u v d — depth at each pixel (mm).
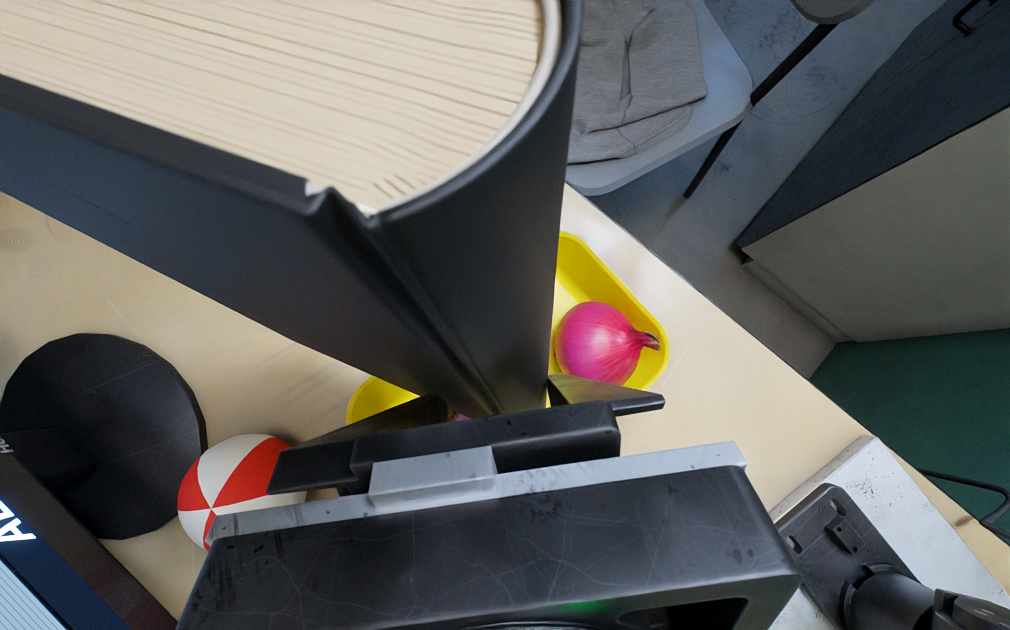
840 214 824
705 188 1213
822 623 360
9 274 413
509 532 75
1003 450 630
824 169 927
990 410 688
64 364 391
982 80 596
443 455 83
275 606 71
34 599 230
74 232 418
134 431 380
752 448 395
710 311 410
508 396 121
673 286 413
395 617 67
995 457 632
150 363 394
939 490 391
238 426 396
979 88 586
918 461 727
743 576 65
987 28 725
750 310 1170
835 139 1033
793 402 400
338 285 52
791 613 361
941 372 816
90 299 410
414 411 138
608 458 83
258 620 70
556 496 79
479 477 79
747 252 1110
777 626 360
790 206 939
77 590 249
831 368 1101
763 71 1259
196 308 409
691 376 403
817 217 867
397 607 68
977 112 558
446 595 69
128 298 410
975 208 649
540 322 86
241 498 308
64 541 267
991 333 787
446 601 68
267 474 322
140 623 260
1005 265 684
